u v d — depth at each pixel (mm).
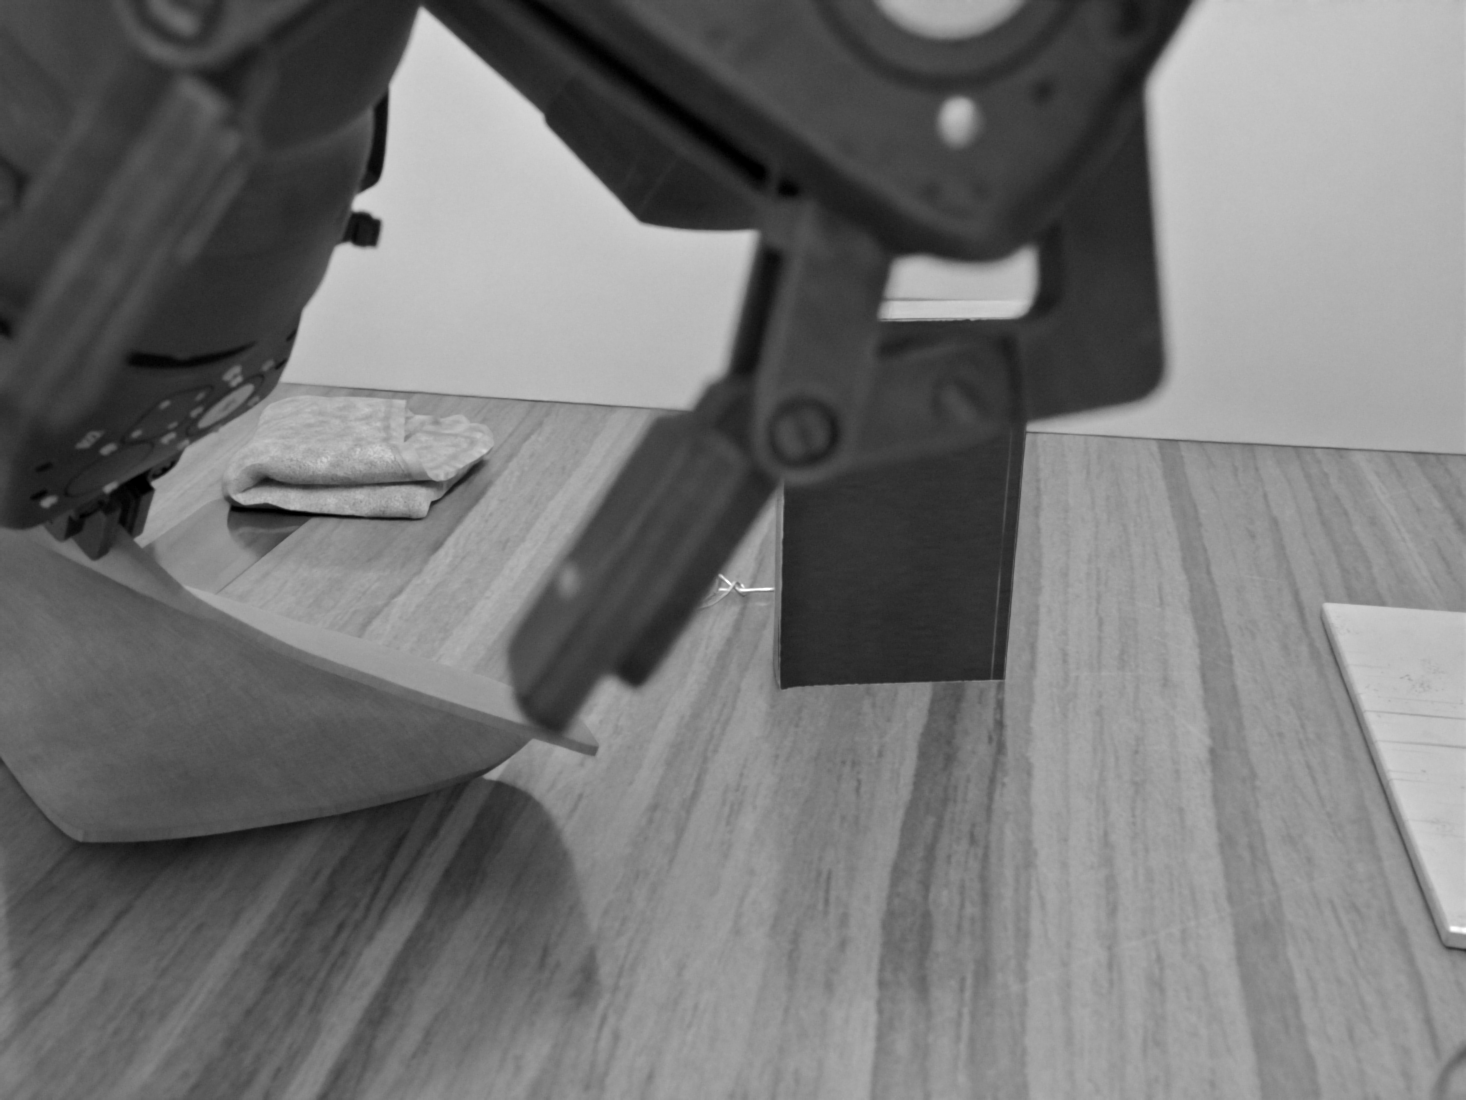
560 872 680
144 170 181
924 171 191
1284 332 1117
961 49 188
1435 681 823
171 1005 606
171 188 182
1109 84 193
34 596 807
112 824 677
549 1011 603
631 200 416
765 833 707
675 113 229
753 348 221
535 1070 576
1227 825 720
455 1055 582
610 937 642
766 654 856
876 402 208
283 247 410
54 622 810
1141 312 214
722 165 228
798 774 750
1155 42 193
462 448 1066
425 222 1171
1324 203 1083
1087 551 981
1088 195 210
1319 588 939
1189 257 1107
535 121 1133
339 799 716
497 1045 587
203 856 689
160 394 490
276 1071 576
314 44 344
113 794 715
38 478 492
